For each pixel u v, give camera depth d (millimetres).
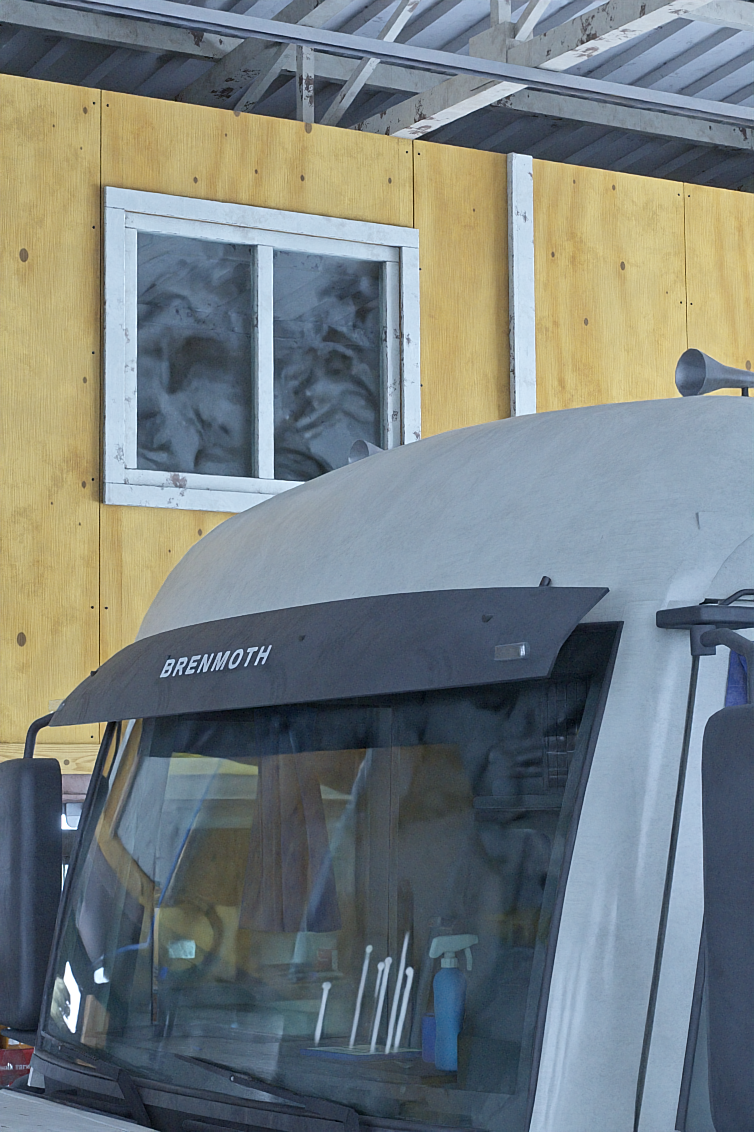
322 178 8645
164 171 8325
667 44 10391
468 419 8867
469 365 8891
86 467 8075
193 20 7450
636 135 11408
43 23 9567
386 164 8788
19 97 8073
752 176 12130
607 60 10608
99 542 8082
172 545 8212
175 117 8366
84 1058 5342
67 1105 4470
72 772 7936
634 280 9314
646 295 9337
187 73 10370
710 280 9505
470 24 10146
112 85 10444
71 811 8889
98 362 8132
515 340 8961
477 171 8987
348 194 8694
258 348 8454
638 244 9339
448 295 8872
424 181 8863
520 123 11217
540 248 9101
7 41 9943
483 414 8903
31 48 10103
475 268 8943
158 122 8330
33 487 7972
